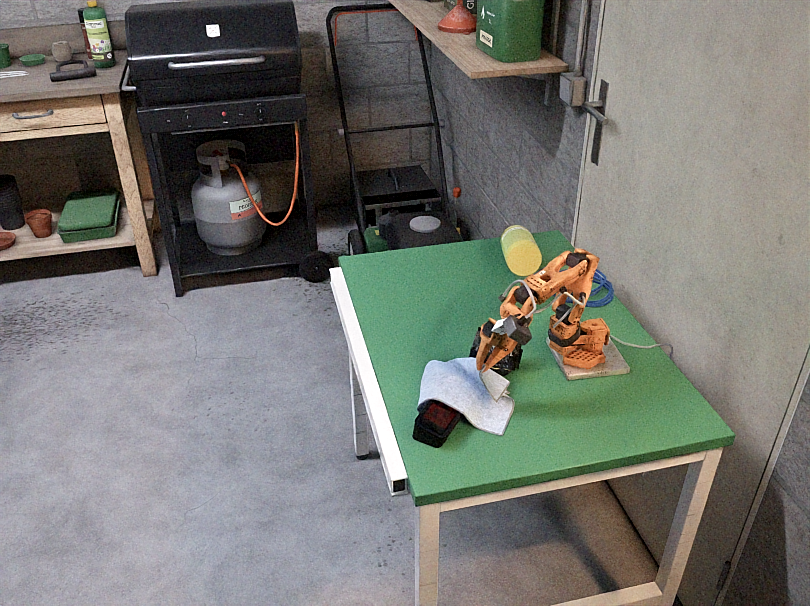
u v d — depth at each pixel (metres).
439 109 3.507
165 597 1.908
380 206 3.158
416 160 3.803
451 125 3.351
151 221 3.305
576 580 1.944
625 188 1.881
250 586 1.936
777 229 1.348
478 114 2.952
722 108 1.456
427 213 2.925
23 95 2.686
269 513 2.142
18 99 2.689
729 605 1.659
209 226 3.105
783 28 1.261
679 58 1.574
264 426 2.448
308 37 3.348
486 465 1.331
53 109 2.784
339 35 3.376
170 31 2.634
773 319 1.393
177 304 3.063
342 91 3.520
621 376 1.537
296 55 2.702
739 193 1.441
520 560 1.999
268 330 2.904
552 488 1.361
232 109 2.713
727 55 1.418
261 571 1.975
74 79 2.816
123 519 2.124
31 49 3.087
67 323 2.954
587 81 2.003
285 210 3.782
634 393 1.492
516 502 2.169
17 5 3.005
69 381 2.648
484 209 3.042
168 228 2.935
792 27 1.240
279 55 2.688
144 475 2.267
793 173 1.288
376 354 1.607
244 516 2.133
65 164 3.397
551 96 2.246
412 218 2.885
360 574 1.966
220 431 2.429
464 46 2.234
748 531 1.553
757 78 1.344
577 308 1.462
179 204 3.631
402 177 3.398
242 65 2.676
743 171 1.420
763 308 1.417
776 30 1.278
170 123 2.687
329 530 2.089
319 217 3.714
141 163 3.395
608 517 2.119
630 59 1.770
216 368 2.707
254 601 1.899
